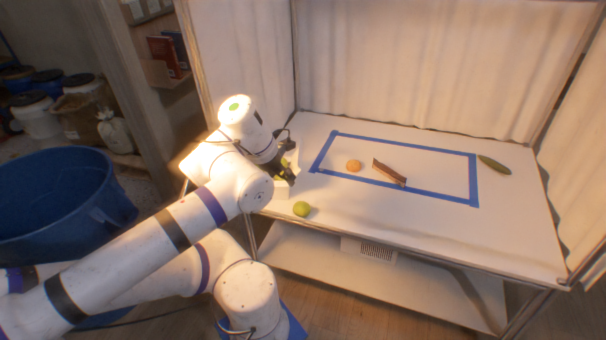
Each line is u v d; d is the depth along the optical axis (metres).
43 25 3.051
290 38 1.673
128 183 2.576
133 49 1.718
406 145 1.626
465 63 1.484
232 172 0.719
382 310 1.705
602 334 1.575
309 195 1.370
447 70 1.529
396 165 1.506
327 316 1.690
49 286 0.548
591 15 1.227
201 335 1.637
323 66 1.730
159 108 1.975
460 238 1.170
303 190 1.395
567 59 1.337
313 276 1.616
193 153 0.802
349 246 1.676
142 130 1.947
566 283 1.005
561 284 1.013
